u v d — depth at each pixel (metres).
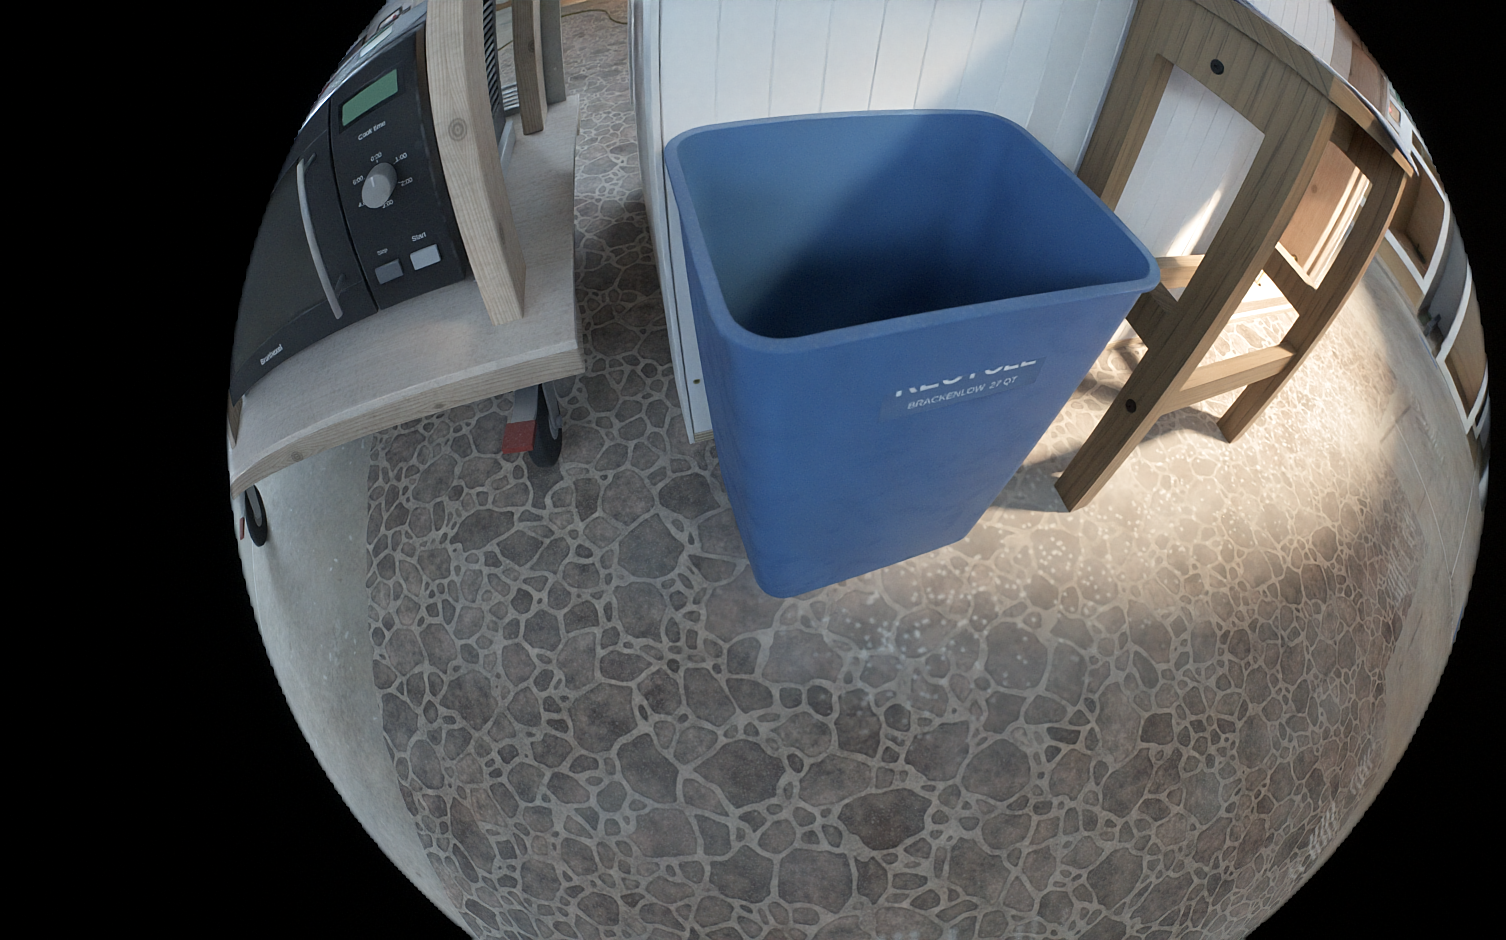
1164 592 0.667
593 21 1.672
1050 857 0.470
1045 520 0.708
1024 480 0.738
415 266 0.453
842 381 0.318
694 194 0.423
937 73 0.425
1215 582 0.682
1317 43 0.439
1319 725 0.554
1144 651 0.619
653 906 0.395
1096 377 0.864
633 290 0.840
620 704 0.518
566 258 0.610
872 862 0.460
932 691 0.573
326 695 0.397
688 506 0.657
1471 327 1.079
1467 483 0.969
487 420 0.677
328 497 0.558
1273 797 0.494
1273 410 0.898
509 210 0.518
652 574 0.604
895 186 0.496
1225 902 0.398
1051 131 0.512
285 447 0.417
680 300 0.527
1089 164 0.538
